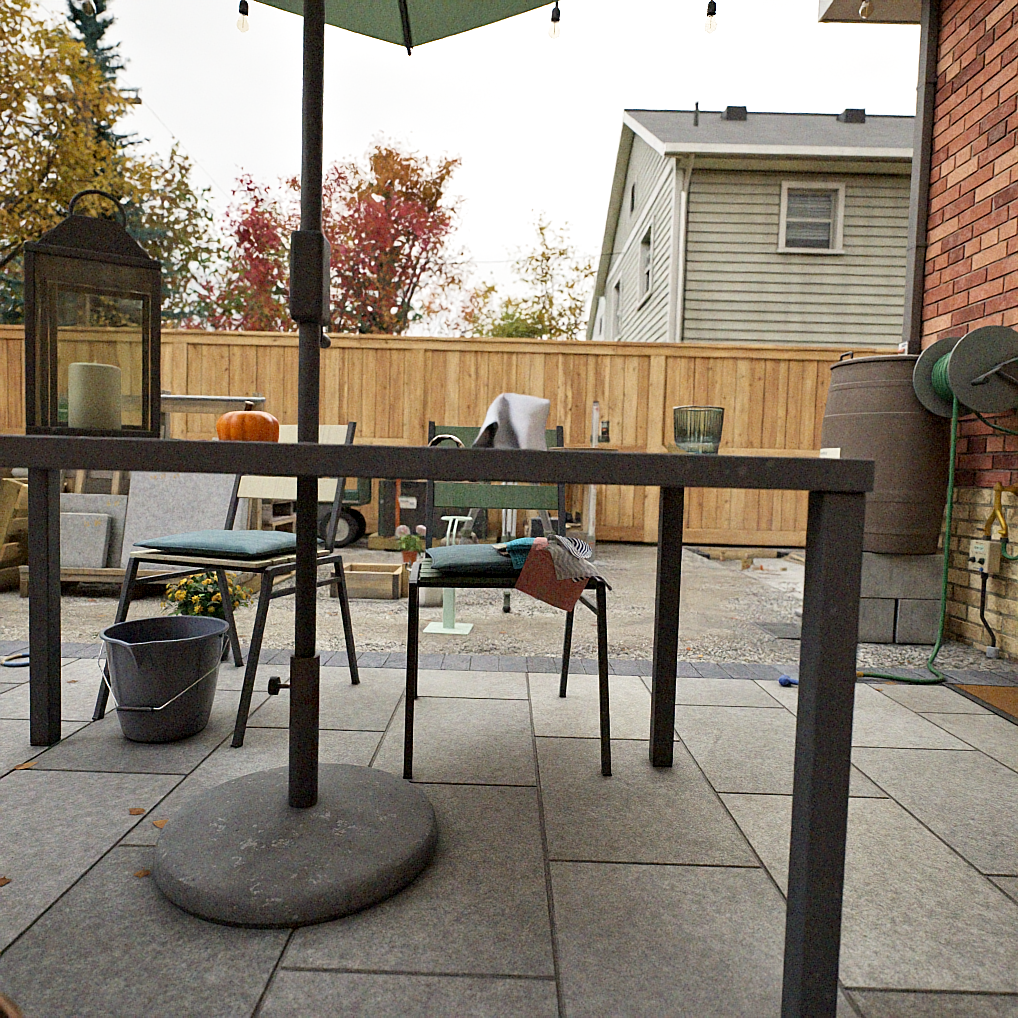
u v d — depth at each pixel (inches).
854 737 76.30
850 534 32.64
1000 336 105.45
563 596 66.72
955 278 128.92
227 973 38.30
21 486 139.90
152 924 42.18
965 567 123.47
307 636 50.33
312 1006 36.15
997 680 100.15
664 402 274.67
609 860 50.65
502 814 56.97
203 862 45.02
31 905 43.64
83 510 145.87
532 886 47.18
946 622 128.29
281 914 41.93
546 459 32.44
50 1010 35.37
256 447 32.57
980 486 120.40
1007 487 111.02
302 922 42.22
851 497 32.55
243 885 42.88
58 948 39.87
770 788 63.15
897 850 53.09
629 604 150.55
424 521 235.29
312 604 50.43
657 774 65.45
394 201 477.13
